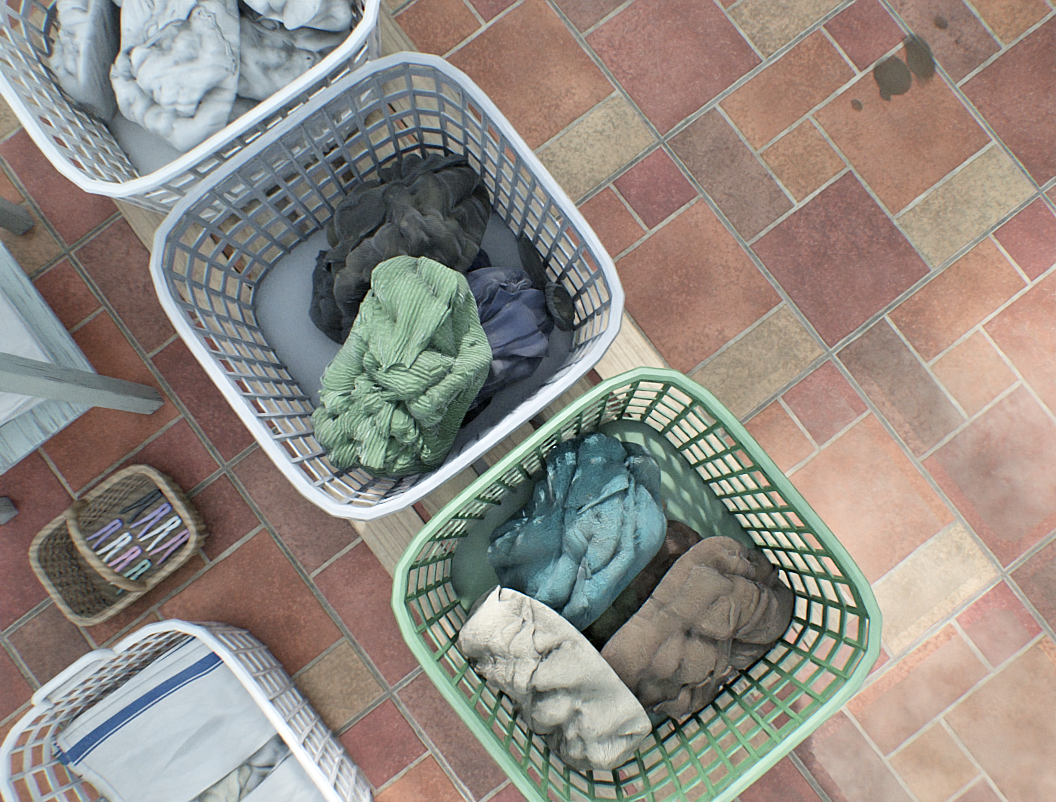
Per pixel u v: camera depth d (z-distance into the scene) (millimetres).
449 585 1278
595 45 1707
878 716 1617
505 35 1708
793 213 1683
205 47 1110
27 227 1674
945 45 1706
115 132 1320
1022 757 1611
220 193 1079
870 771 1610
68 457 1651
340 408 1085
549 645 1068
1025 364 1662
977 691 1619
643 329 1667
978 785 1608
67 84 1187
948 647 1625
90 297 1673
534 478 1283
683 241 1679
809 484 1646
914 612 1630
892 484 1646
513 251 1307
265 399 1125
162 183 1052
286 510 1644
